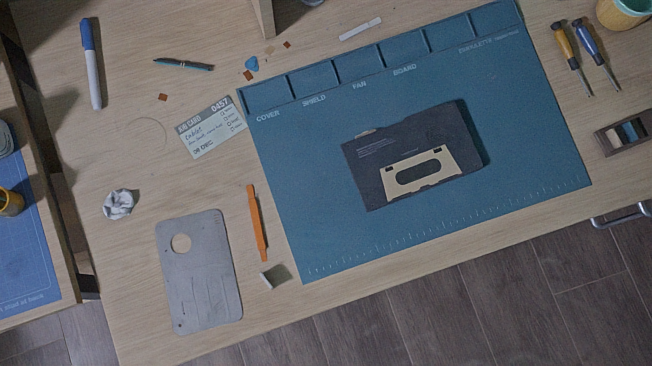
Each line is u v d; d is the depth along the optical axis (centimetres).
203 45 97.7
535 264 167.9
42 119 146.7
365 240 93.1
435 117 94.6
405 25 98.5
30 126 104.0
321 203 93.9
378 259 92.9
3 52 95.3
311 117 95.9
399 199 92.6
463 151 93.8
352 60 97.4
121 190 93.9
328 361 163.7
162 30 98.0
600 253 168.6
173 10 98.5
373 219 93.6
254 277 92.4
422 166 93.5
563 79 97.4
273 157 94.9
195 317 91.2
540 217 94.1
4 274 89.2
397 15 98.8
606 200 94.6
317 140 95.4
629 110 96.7
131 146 95.2
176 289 91.8
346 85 96.8
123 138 95.4
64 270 89.3
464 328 165.2
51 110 95.9
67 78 96.7
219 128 95.6
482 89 96.8
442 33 98.2
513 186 94.6
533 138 95.7
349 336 164.6
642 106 96.8
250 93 96.4
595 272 167.8
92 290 100.3
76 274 95.8
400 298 166.2
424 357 164.0
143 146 95.2
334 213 93.7
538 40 98.3
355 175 93.1
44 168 103.3
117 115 95.9
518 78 97.1
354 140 93.9
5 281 89.0
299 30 98.3
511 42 98.0
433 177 93.2
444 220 93.7
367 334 164.7
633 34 98.5
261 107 96.1
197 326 91.0
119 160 94.9
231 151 95.2
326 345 164.2
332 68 96.7
